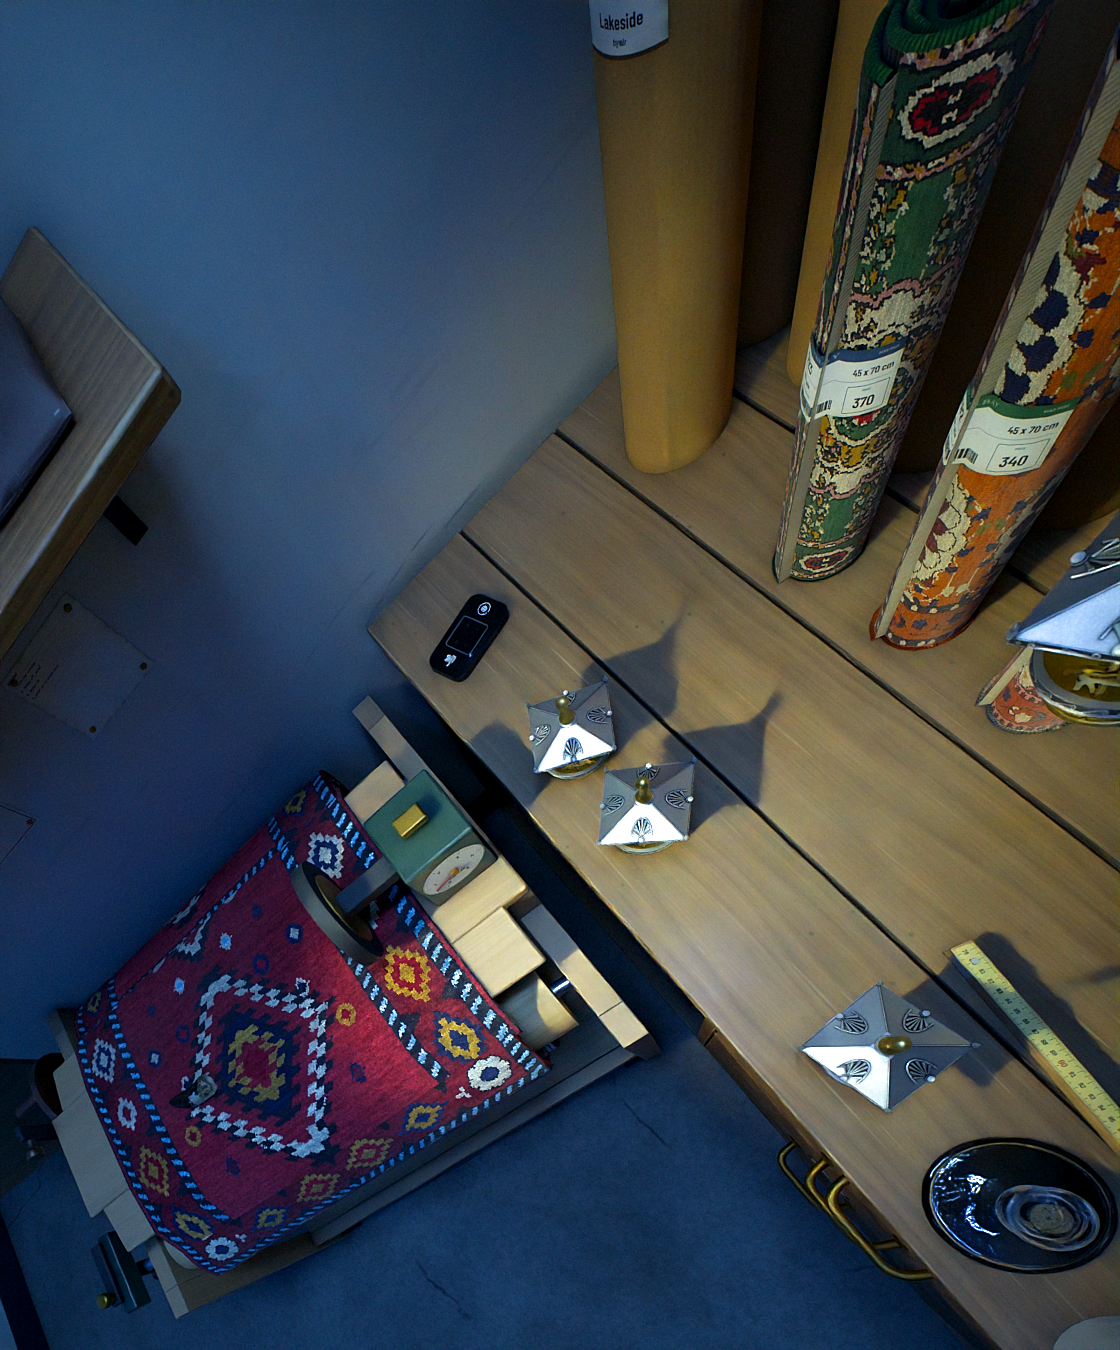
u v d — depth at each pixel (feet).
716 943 2.290
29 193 1.595
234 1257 3.697
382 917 3.019
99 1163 3.876
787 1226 4.207
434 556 3.027
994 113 1.143
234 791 3.712
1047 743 1.902
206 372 2.052
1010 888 1.921
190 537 2.444
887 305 1.420
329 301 2.050
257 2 1.520
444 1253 5.343
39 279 1.587
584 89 1.917
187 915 3.820
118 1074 3.829
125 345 1.404
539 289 2.303
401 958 2.956
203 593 2.650
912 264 1.346
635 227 1.784
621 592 2.531
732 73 1.514
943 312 1.463
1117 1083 1.788
